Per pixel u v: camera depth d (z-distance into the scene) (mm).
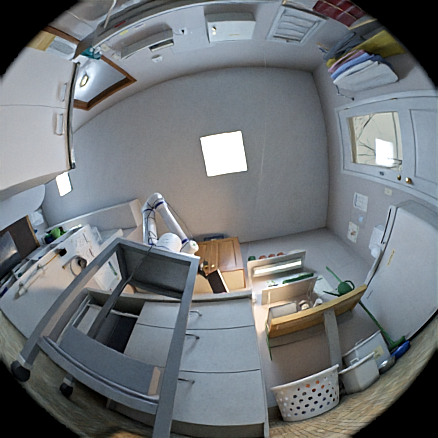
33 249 790
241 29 529
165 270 693
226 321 673
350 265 1347
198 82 1539
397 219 503
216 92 1608
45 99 204
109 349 227
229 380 361
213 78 1508
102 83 1378
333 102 1228
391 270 534
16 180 196
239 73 1454
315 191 2115
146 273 711
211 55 1078
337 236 1975
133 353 485
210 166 1999
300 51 815
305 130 1746
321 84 1242
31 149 247
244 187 2154
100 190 2211
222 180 2126
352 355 390
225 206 2279
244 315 688
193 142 1919
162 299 850
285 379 550
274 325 818
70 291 283
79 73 1110
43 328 121
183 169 2075
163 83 1526
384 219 943
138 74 1116
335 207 1970
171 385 172
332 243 1865
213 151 1916
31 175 283
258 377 350
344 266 1380
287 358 717
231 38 670
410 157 410
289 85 1463
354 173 1358
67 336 181
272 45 823
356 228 1490
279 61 1160
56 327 462
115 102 1559
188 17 389
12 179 171
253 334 567
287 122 1729
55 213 2448
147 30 434
